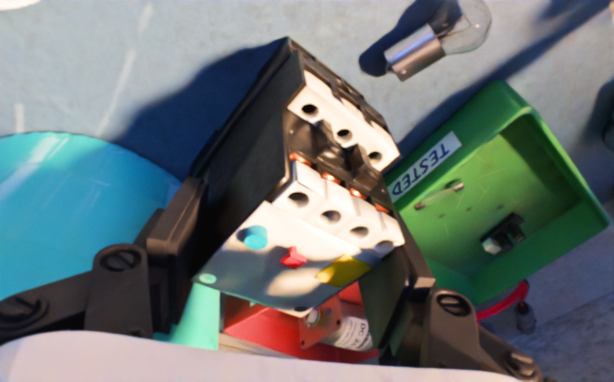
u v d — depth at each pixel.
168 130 0.161
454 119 0.165
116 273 0.068
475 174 0.195
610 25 0.140
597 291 0.359
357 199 0.094
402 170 0.182
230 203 0.100
